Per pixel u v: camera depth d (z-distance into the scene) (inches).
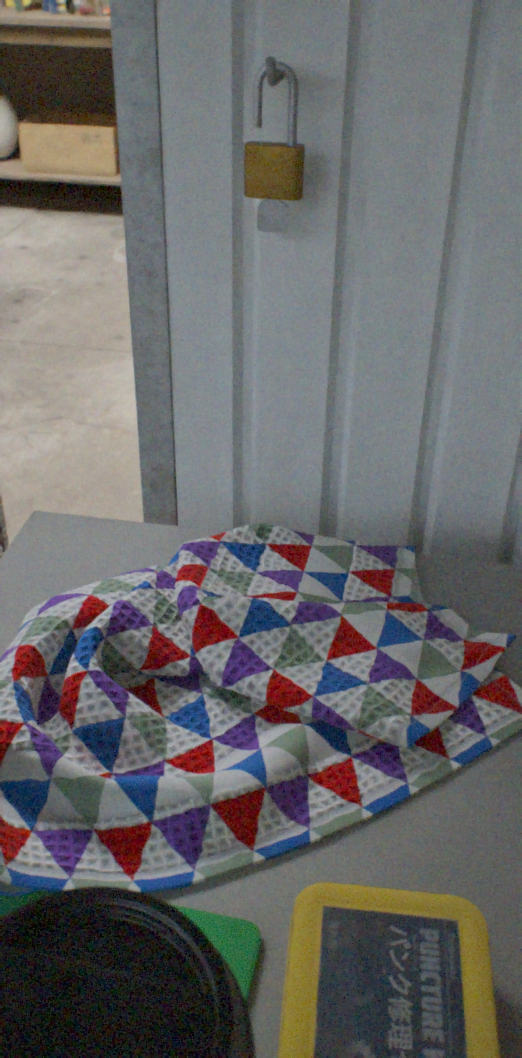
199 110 25.32
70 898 10.50
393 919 15.04
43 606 21.78
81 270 142.44
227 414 30.27
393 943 14.70
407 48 23.62
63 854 16.80
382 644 21.33
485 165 24.80
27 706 18.82
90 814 17.55
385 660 20.91
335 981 14.17
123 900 10.50
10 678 19.14
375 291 27.19
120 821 17.46
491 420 28.75
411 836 17.79
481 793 18.68
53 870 16.40
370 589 23.53
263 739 19.47
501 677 21.34
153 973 10.02
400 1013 13.78
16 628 22.62
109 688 19.44
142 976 9.99
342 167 25.57
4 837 16.48
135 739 19.07
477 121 24.69
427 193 25.45
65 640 20.72
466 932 14.87
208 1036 9.35
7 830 16.74
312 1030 13.56
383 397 28.97
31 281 138.07
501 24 23.05
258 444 30.67
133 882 16.68
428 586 24.27
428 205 25.61
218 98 25.06
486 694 20.87
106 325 124.50
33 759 17.65
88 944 10.27
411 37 23.47
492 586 24.31
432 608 22.80
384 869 17.18
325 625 21.30
